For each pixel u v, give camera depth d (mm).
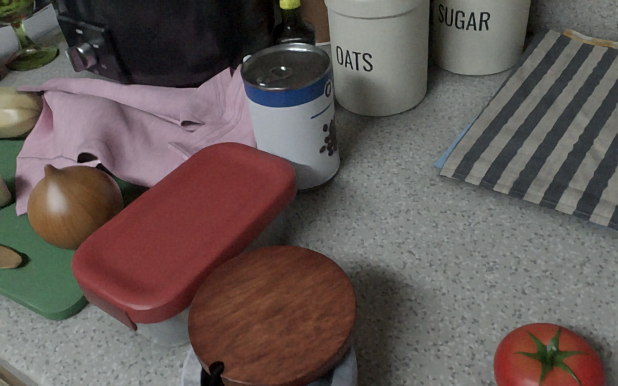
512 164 495
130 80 678
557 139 514
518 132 529
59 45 824
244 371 304
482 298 408
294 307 333
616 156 488
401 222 475
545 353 325
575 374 310
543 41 630
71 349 417
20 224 514
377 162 539
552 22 668
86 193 452
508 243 444
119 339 418
